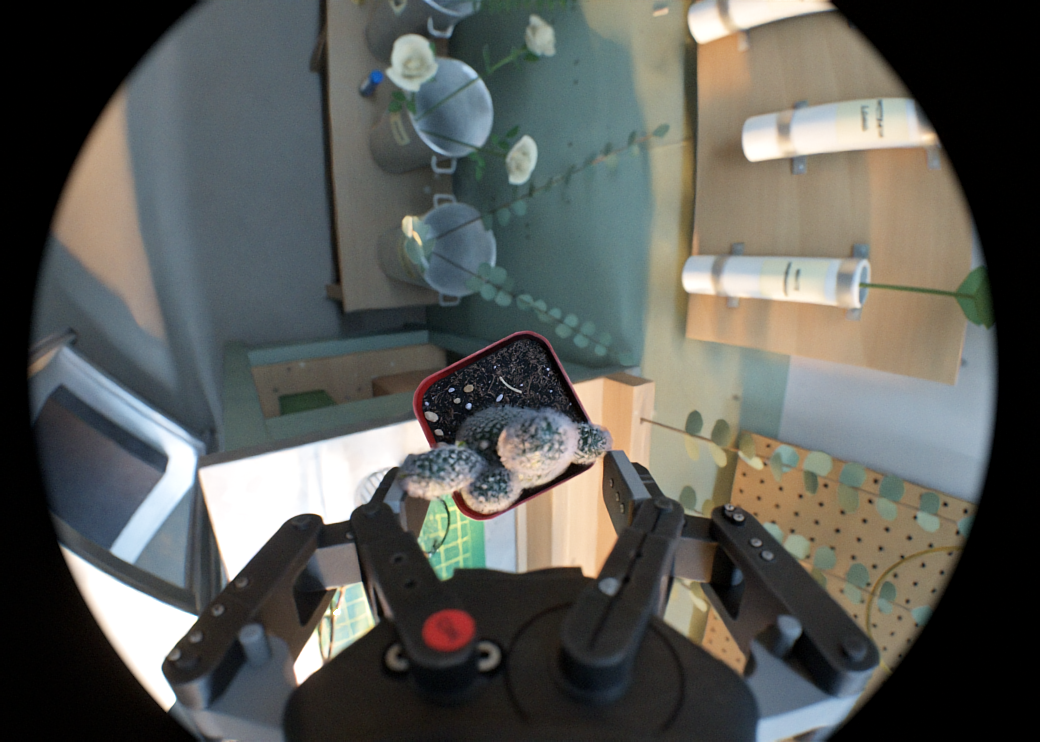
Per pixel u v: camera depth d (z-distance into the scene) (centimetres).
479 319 111.1
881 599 35.2
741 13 40.6
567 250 79.6
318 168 112.7
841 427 46.0
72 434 72.4
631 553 9.2
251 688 7.1
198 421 107.7
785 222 46.0
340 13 83.2
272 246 110.4
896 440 41.1
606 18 62.4
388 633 7.9
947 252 33.1
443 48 98.3
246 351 96.1
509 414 17.2
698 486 63.9
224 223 102.4
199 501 73.3
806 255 44.7
